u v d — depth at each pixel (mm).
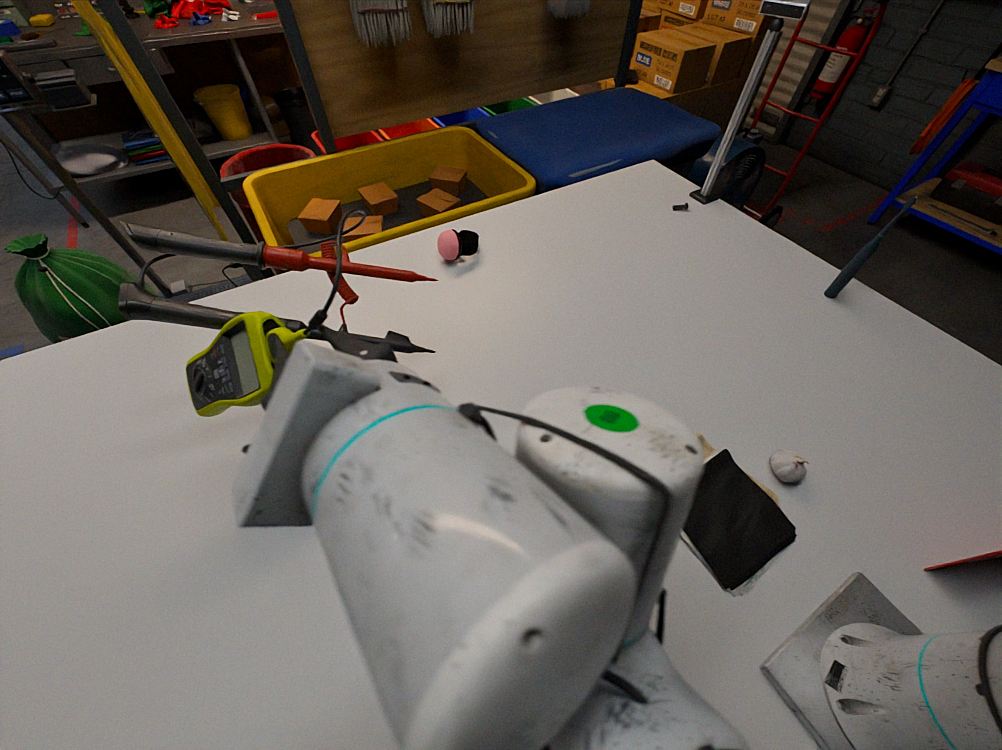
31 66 1943
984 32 2287
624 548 186
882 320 875
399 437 178
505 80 1714
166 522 589
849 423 713
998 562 575
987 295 2239
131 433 677
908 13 2497
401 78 1500
